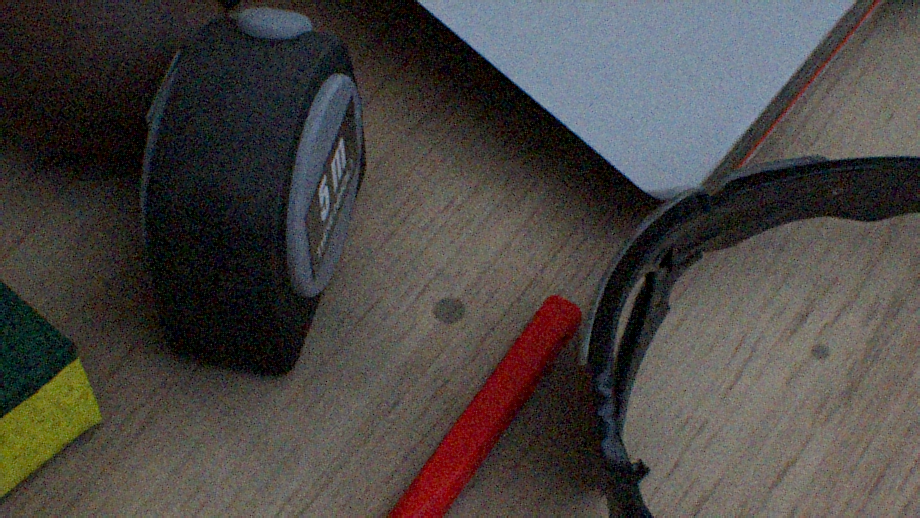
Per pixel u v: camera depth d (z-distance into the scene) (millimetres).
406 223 436
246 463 393
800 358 408
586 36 422
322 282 405
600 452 348
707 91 410
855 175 395
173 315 393
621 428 394
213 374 409
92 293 425
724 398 401
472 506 385
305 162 373
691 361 408
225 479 391
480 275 425
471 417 389
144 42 411
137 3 411
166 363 411
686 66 413
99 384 408
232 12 485
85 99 413
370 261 429
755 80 407
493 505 385
